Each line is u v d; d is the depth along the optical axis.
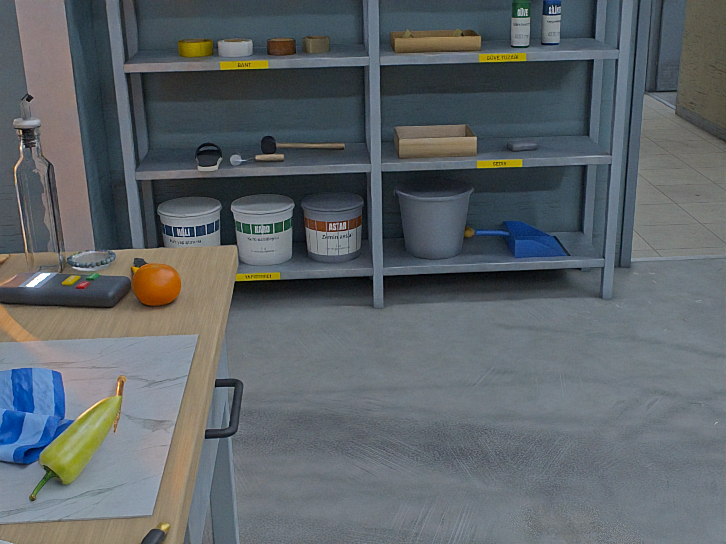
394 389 3.010
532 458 2.619
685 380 3.028
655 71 7.623
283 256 3.632
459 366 3.152
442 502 2.434
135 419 1.005
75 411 1.024
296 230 3.854
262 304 3.682
